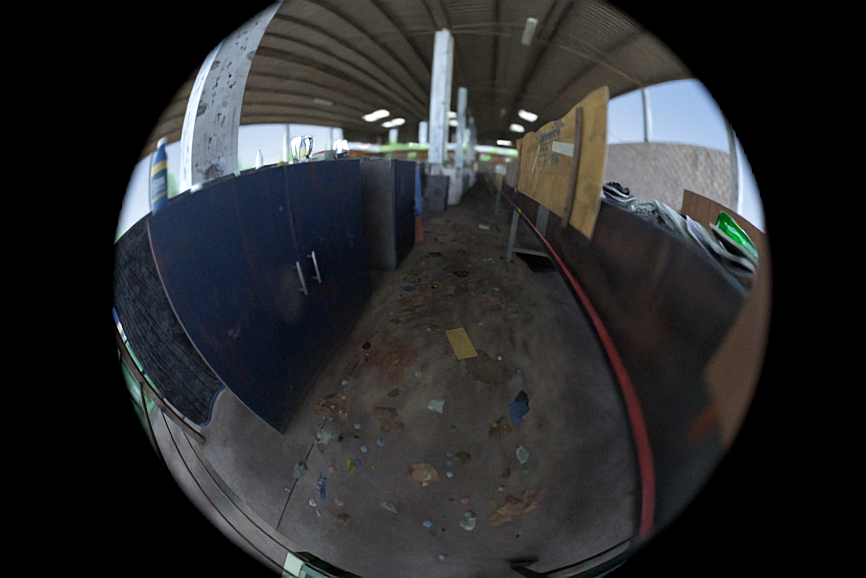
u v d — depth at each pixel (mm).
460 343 1145
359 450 602
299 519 253
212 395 466
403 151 28081
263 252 498
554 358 1046
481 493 482
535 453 605
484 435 698
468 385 916
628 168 5311
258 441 478
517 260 2168
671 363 158
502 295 1579
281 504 276
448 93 4805
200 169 386
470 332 1227
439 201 3868
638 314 267
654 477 77
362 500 421
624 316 311
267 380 521
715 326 82
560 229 714
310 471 465
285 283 621
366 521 345
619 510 221
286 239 593
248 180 363
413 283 1668
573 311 1427
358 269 1160
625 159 5354
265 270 518
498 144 25468
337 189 820
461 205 4809
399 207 1620
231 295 385
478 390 892
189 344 381
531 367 1001
